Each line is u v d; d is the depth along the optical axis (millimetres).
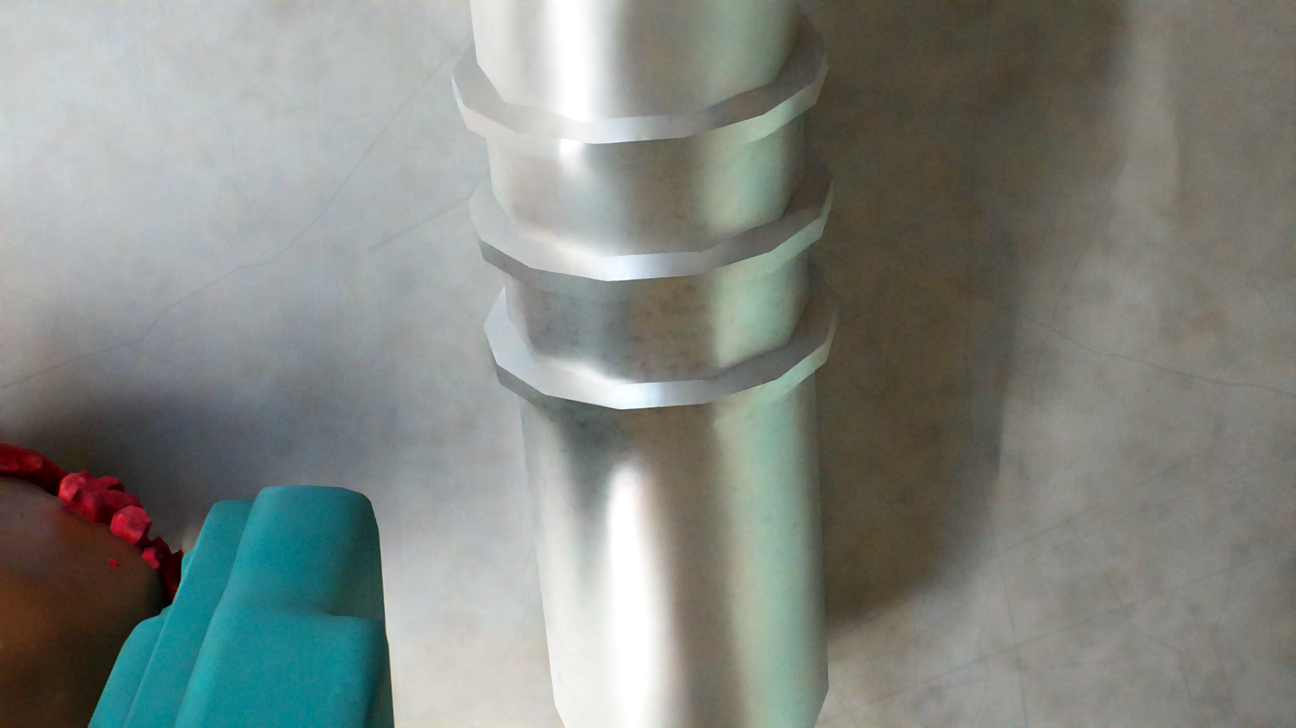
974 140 180
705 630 170
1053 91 179
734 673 172
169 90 180
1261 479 189
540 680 195
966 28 177
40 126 181
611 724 177
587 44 145
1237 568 191
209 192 182
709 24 146
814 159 164
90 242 184
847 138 180
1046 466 189
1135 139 180
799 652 175
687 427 160
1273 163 180
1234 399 187
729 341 158
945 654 194
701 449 161
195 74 179
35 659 148
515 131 149
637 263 153
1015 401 187
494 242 157
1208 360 186
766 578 170
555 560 172
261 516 157
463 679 196
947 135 180
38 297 185
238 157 181
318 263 184
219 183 182
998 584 192
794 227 156
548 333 160
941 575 192
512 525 191
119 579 156
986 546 191
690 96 147
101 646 151
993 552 191
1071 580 192
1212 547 191
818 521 176
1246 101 179
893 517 190
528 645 194
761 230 155
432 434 189
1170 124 180
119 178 182
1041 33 177
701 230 152
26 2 178
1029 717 196
